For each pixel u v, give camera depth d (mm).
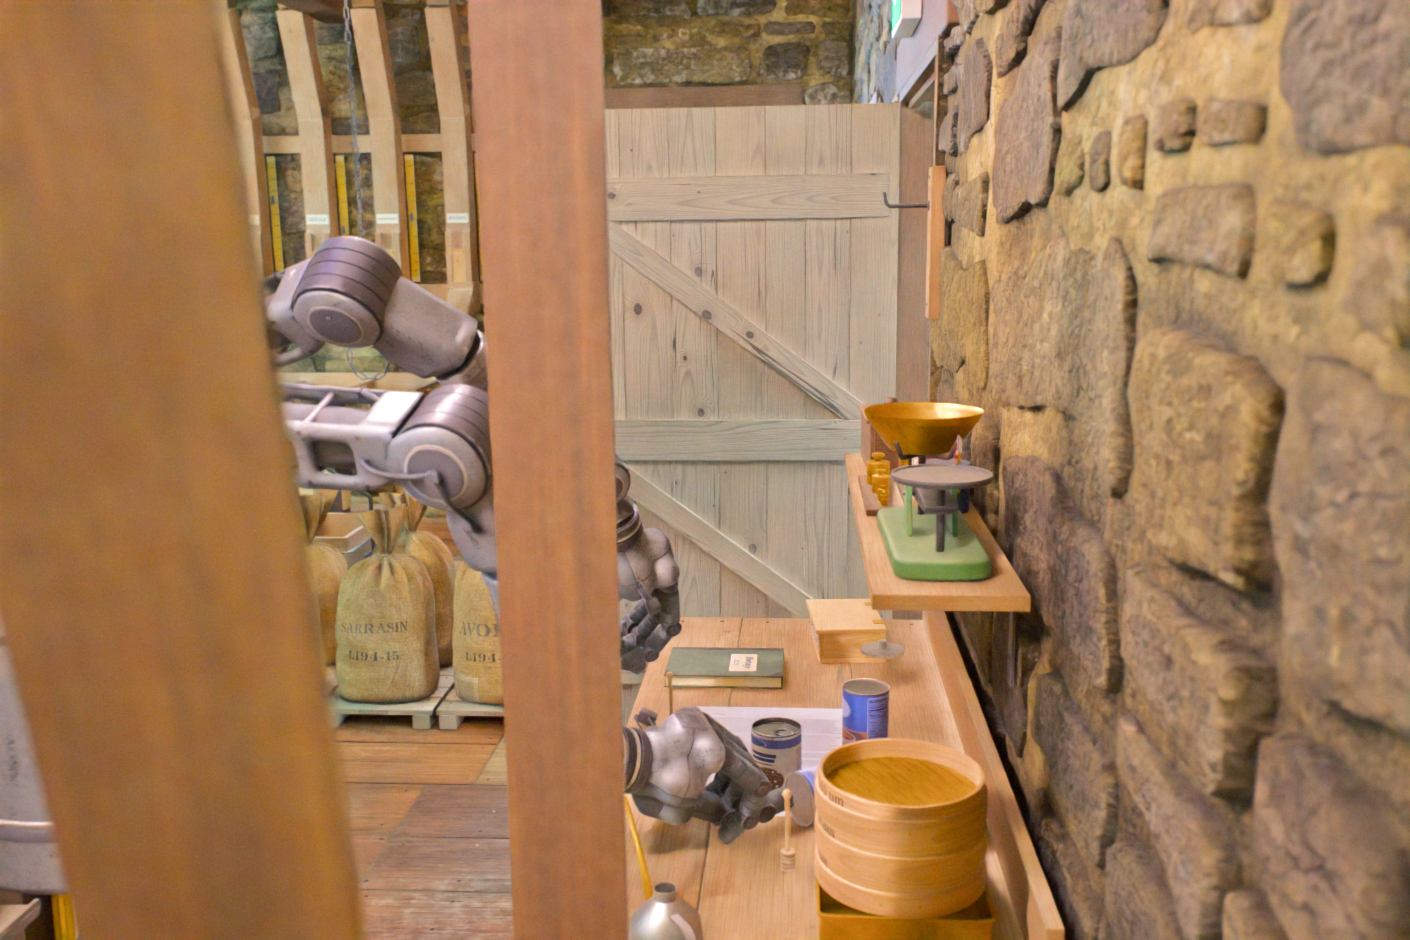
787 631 2652
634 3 7450
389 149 7531
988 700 2120
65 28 330
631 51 7498
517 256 981
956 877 1469
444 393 1352
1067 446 1485
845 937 1473
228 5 7297
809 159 3846
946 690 2272
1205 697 924
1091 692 1377
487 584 1410
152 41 329
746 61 7455
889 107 3800
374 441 1320
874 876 1459
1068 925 1439
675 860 1691
